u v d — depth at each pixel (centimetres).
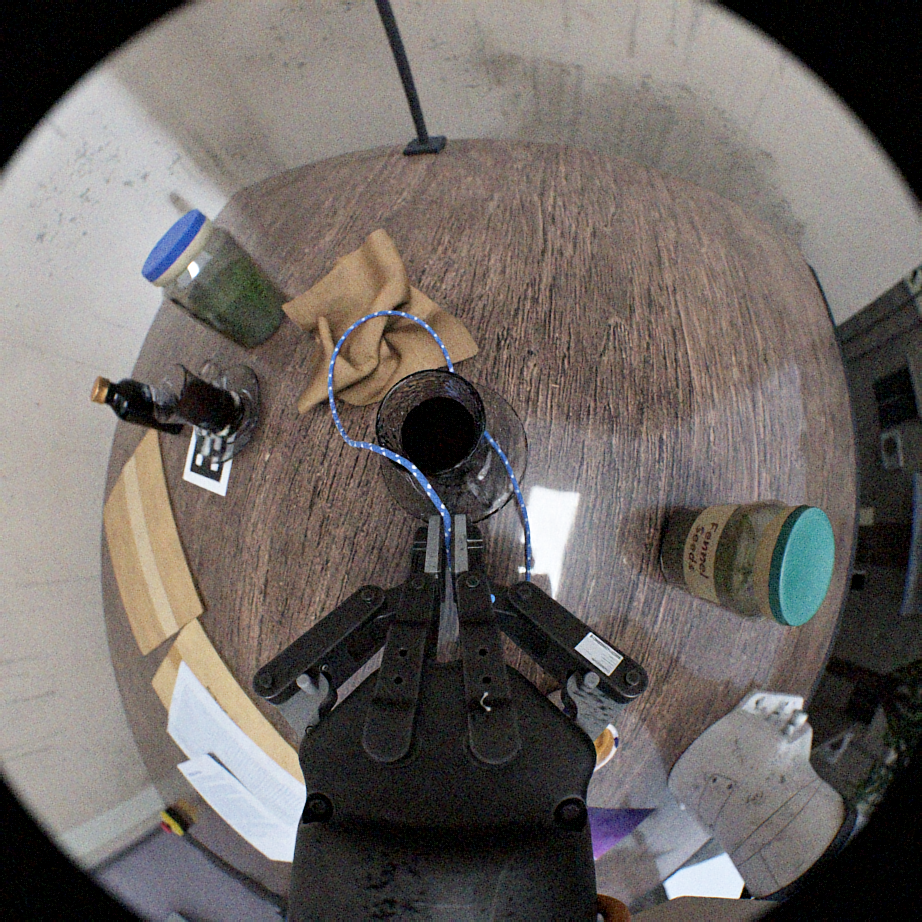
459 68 23.7
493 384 25.0
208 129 23.2
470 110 35.2
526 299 25.5
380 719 6.0
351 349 23.9
